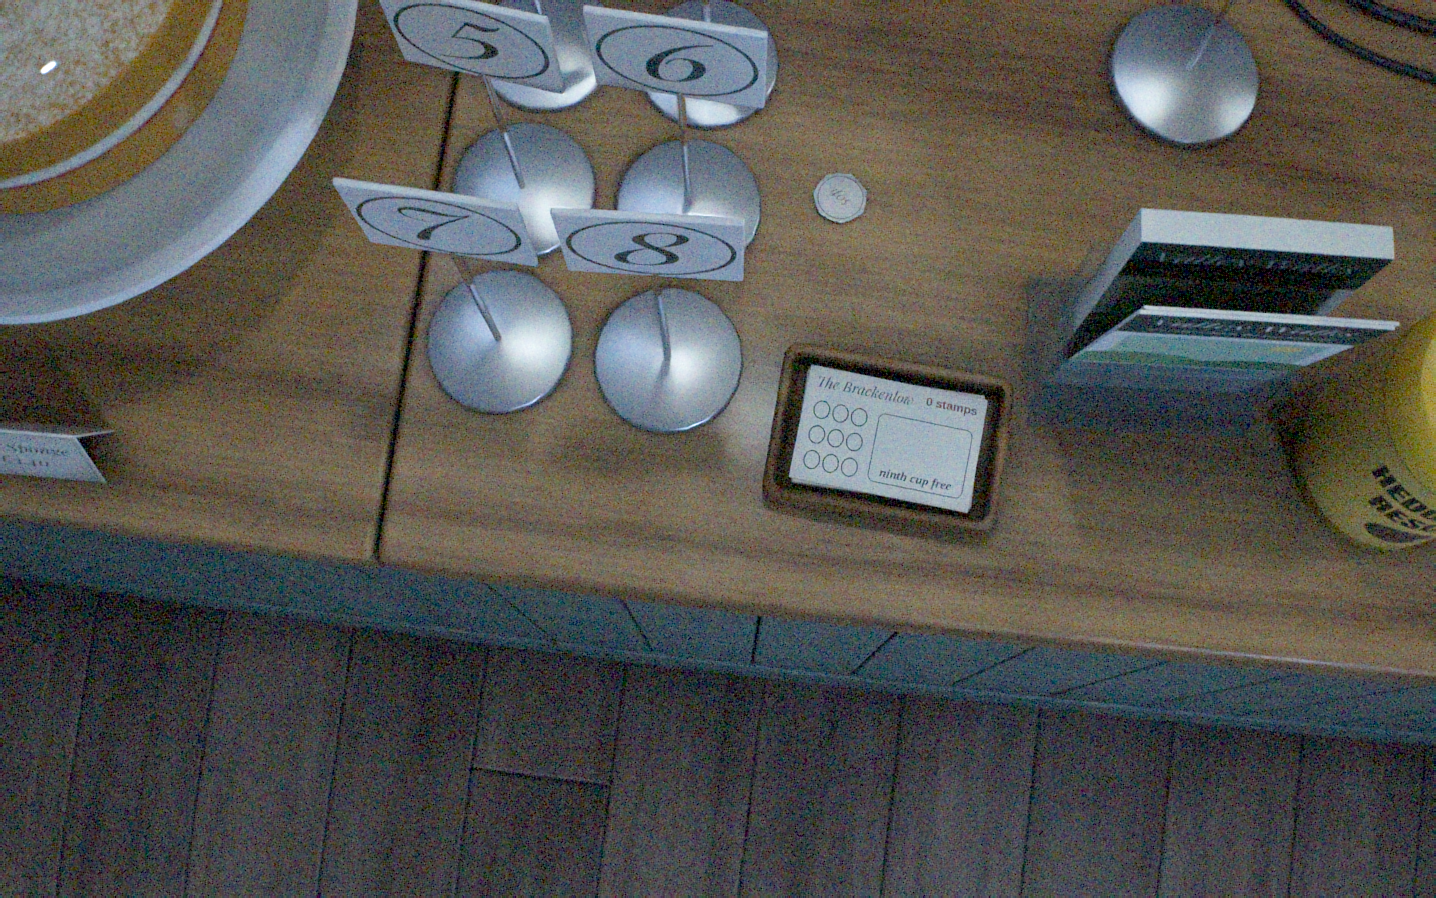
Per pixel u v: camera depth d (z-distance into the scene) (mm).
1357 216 836
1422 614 795
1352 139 845
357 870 1661
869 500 800
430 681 1699
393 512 804
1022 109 846
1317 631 793
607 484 807
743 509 805
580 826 1671
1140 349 690
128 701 1693
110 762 1680
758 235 832
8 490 805
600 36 645
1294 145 844
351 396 815
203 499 805
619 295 826
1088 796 1678
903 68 850
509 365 810
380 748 1685
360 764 1682
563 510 804
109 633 1707
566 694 1697
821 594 797
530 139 835
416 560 800
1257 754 1686
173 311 824
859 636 1186
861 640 1214
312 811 1672
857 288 827
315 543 801
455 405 814
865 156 841
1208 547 802
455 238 656
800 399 810
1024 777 1682
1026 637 796
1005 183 838
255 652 1704
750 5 857
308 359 819
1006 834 1670
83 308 711
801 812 1675
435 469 808
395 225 651
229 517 803
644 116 845
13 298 711
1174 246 612
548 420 813
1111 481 808
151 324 822
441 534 802
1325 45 855
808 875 1662
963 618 795
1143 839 1669
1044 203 836
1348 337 628
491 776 1681
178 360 819
